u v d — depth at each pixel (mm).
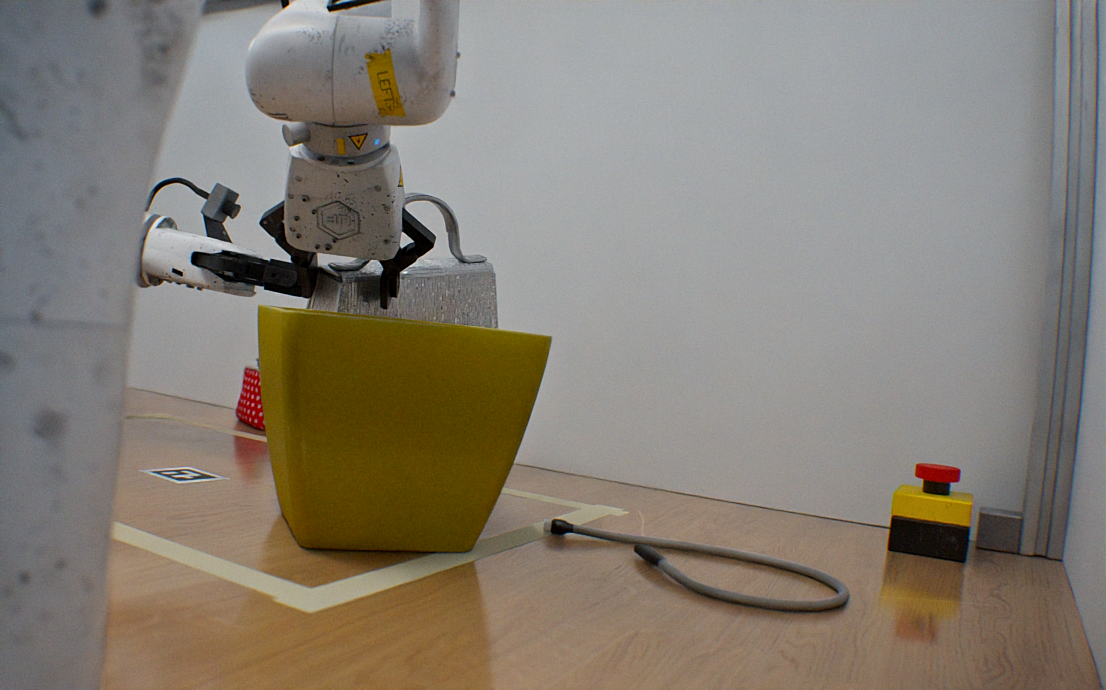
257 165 1403
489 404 635
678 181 1053
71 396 257
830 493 934
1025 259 855
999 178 874
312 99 609
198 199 1465
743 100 1020
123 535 597
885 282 925
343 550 630
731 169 1021
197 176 1471
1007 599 633
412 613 508
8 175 240
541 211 1142
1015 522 806
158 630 434
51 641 254
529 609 538
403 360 612
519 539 719
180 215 1484
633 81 1092
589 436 1082
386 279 831
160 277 922
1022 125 865
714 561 702
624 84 1098
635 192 1079
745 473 983
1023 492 836
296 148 759
